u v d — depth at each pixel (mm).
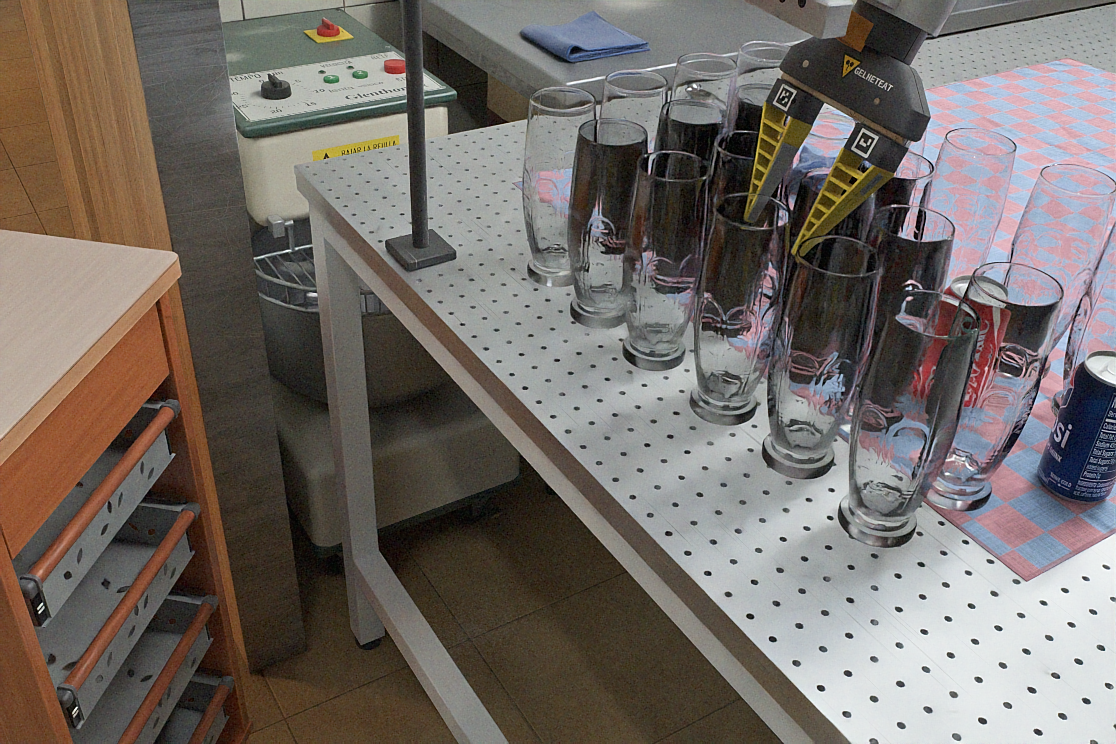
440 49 2330
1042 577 847
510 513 2179
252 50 1923
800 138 925
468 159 1439
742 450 961
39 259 1202
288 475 1922
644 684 1845
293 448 1858
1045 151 1537
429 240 1228
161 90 1263
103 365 1110
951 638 792
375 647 1885
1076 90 1747
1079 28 2024
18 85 3919
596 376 1045
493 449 1992
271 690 1804
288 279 2043
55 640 1265
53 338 1078
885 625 800
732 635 806
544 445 993
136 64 1246
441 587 2008
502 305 1143
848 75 864
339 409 1576
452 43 2048
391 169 1405
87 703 1179
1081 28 2024
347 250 1347
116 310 1124
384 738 1737
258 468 1618
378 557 1754
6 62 4101
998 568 853
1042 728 731
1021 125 1614
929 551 866
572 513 2186
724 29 1934
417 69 1097
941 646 786
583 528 2152
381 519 1931
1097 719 738
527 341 1089
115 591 1330
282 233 1749
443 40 2077
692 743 1753
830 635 790
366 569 1731
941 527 889
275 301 1726
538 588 2016
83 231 2125
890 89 834
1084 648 790
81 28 1499
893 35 836
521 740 1744
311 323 1739
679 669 1874
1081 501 911
